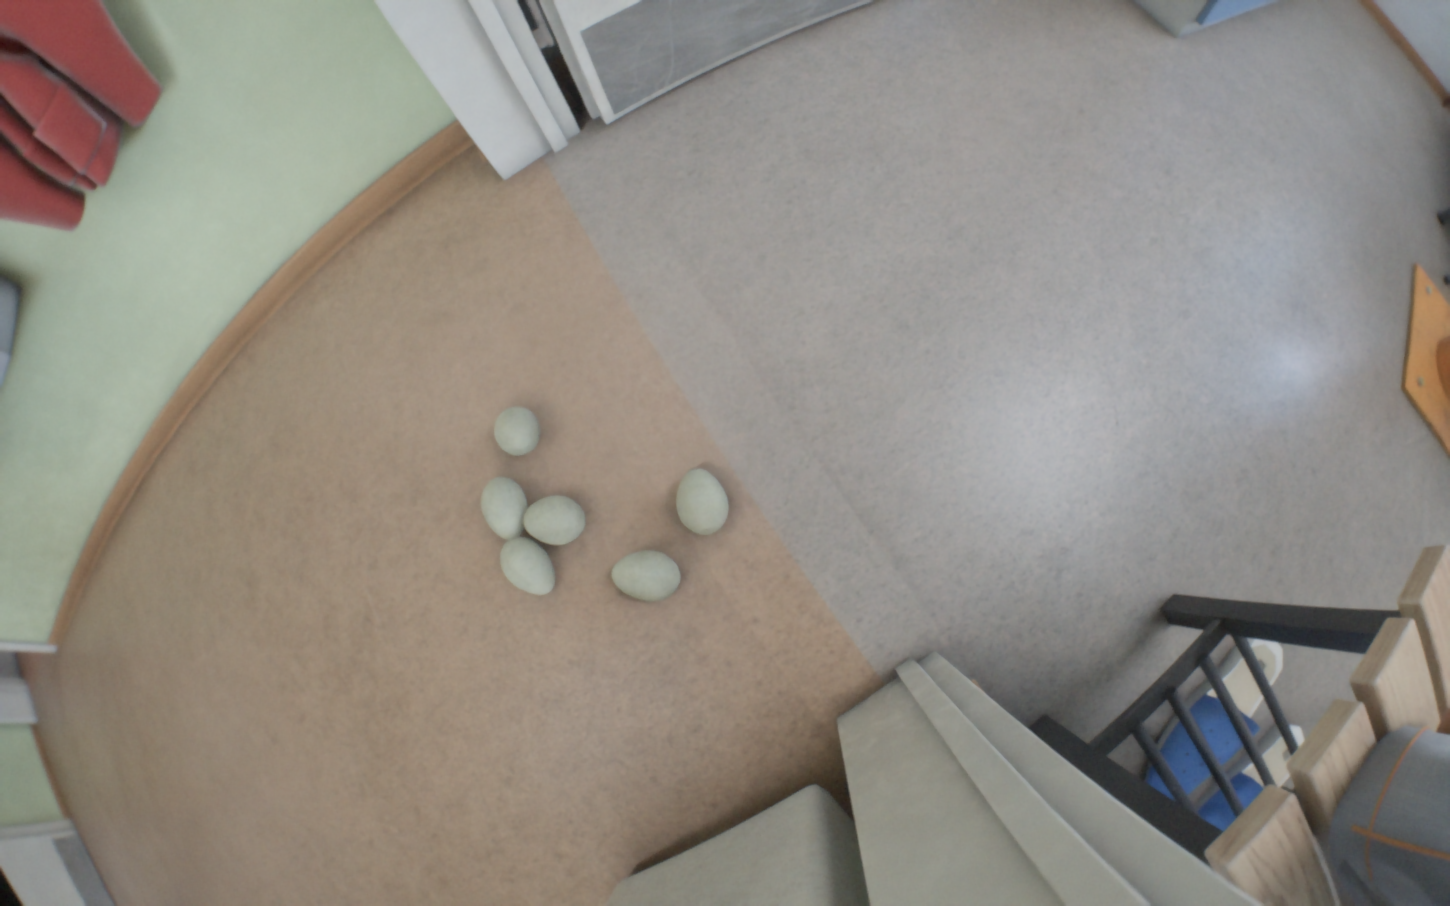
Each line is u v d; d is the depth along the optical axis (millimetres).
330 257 742
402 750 573
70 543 472
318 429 677
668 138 798
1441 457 715
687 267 747
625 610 642
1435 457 715
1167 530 680
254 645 584
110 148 248
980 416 710
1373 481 701
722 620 644
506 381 704
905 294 746
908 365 723
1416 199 876
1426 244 842
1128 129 836
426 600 630
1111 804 215
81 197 242
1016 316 744
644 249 753
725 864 466
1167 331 748
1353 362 752
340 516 649
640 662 628
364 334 715
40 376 295
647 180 780
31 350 260
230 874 429
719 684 625
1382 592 654
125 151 301
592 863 554
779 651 638
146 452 618
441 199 771
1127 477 696
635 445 690
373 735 574
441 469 673
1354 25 1057
